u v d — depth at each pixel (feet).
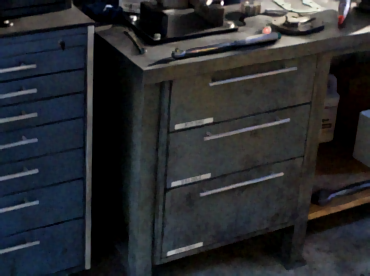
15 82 7.812
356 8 9.730
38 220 8.589
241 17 9.088
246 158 9.084
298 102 9.126
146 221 8.845
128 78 8.836
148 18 8.699
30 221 8.544
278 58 8.602
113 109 9.305
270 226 9.722
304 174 9.662
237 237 9.537
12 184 8.255
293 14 9.304
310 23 9.085
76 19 7.978
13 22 7.814
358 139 11.346
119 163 9.425
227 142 8.851
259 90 8.774
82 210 8.817
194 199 8.952
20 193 8.347
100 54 9.344
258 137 9.045
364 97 11.638
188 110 8.413
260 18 9.246
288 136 9.264
